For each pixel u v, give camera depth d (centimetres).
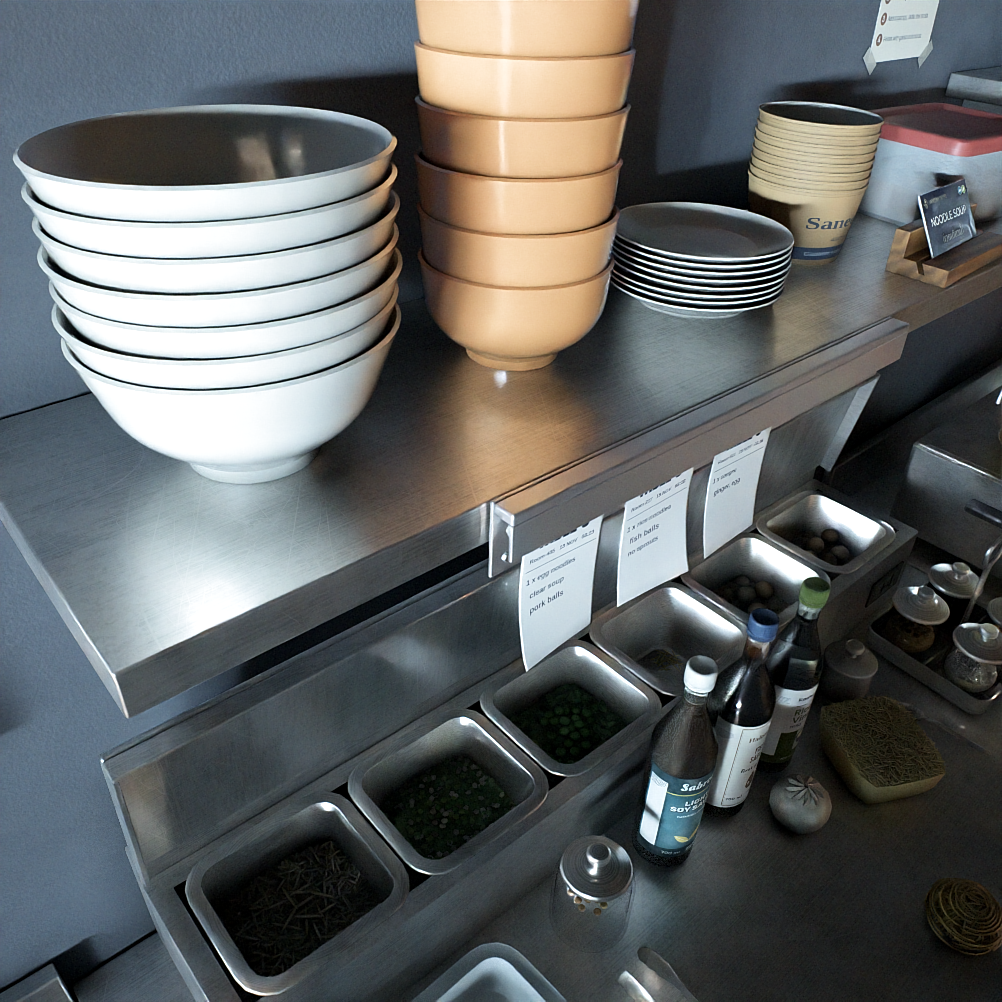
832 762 108.5
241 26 54.7
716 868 96.6
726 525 69.2
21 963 78.7
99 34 49.6
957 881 91.9
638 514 60.2
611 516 94.2
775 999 84.7
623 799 99.0
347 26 59.3
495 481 51.2
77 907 80.2
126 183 48.1
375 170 41.1
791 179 79.3
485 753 96.7
